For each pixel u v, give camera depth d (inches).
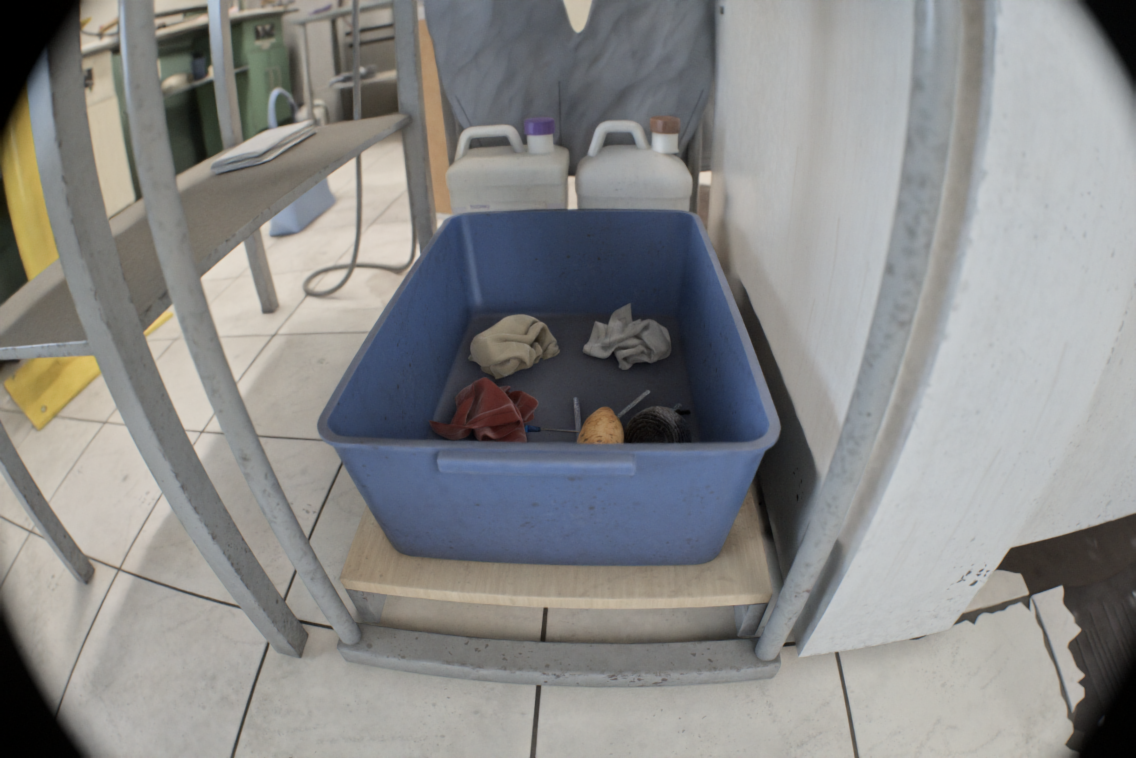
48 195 8.97
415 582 20.01
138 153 9.26
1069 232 9.49
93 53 43.01
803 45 18.80
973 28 8.04
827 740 17.74
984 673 18.40
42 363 42.24
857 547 16.00
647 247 33.22
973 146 9.28
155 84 8.77
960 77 9.13
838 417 18.35
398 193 75.87
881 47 12.58
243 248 63.59
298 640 21.24
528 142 33.85
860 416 12.94
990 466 13.86
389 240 60.69
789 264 23.72
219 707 18.25
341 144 30.62
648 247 33.22
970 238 10.02
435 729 19.10
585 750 18.53
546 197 33.90
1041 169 8.78
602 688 20.87
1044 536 18.65
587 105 38.01
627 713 19.86
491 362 29.57
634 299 34.90
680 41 34.63
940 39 7.64
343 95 112.60
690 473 16.92
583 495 17.75
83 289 10.65
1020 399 12.40
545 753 18.43
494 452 16.23
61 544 20.36
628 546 19.57
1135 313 11.99
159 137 9.46
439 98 56.43
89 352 12.74
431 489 17.93
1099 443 15.39
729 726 18.98
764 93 25.21
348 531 27.71
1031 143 8.50
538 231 33.01
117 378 12.34
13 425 33.77
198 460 15.83
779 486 25.10
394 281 51.79
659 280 34.21
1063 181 8.81
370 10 98.72
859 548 15.89
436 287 29.20
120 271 11.76
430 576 20.27
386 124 34.93
